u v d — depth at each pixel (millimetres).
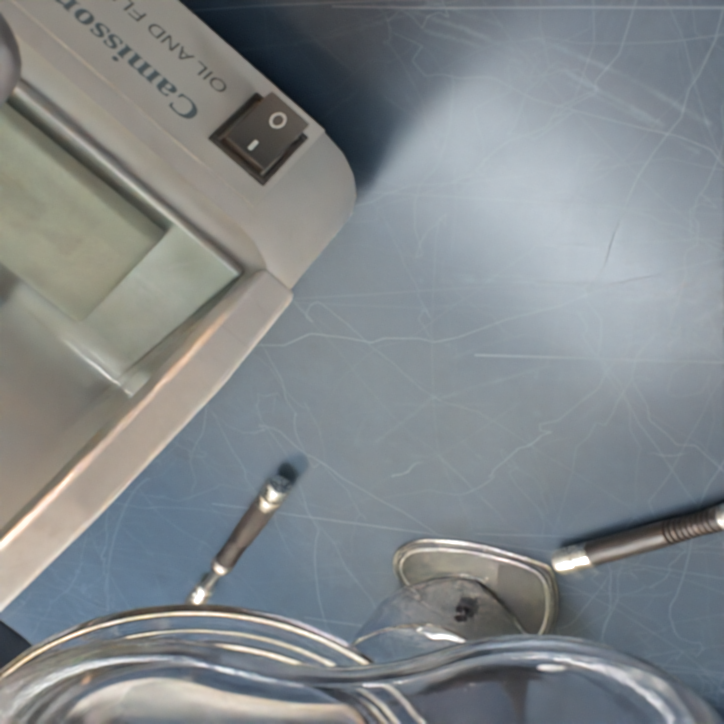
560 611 500
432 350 438
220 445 513
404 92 377
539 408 437
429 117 380
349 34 372
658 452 429
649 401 417
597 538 466
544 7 344
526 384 432
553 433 441
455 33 359
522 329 417
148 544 577
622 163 365
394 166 395
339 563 533
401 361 447
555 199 381
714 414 410
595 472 446
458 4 353
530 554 485
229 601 582
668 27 335
